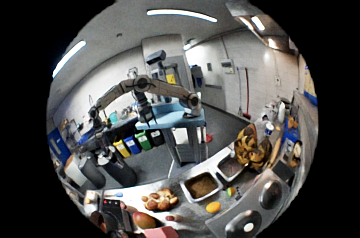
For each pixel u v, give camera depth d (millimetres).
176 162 1233
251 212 90
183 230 151
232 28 847
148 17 480
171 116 696
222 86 2504
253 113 1773
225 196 298
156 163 1693
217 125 2420
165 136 1012
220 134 2079
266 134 506
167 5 291
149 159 1812
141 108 508
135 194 369
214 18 608
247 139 363
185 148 1209
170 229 126
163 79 659
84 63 557
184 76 1530
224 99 2664
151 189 418
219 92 2749
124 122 1564
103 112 1595
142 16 404
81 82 984
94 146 1342
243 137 383
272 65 707
